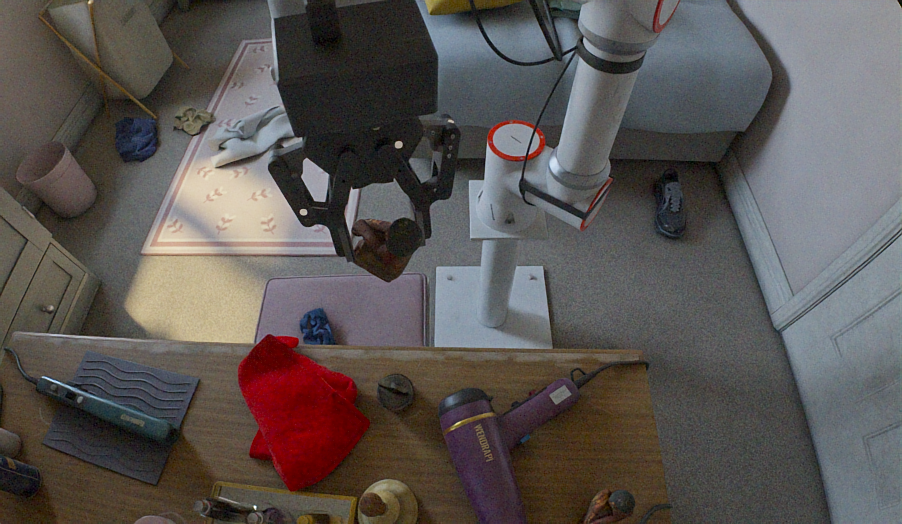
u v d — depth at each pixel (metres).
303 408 0.646
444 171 0.335
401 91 0.190
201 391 0.695
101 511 0.597
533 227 1.047
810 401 1.338
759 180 1.635
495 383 0.690
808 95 1.340
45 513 0.590
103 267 1.751
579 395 0.654
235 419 0.671
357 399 0.683
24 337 0.750
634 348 1.507
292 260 1.738
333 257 1.739
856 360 1.156
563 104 1.536
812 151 1.339
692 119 1.531
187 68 2.437
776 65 1.493
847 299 1.199
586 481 0.612
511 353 0.714
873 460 1.056
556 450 0.635
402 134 0.308
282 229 1.812
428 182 0.356
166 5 2.822
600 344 1.519
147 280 1.710
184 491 0.615
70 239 1.837
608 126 0.707
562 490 0.607
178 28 2.722
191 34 2.668
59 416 0.669
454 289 1.634
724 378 1.438
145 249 1.784
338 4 0.221
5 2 1.576
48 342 0.744
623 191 1.870
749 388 1.416
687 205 1.822
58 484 0.615
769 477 1.266
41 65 1.893
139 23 2.023
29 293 1.364
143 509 0.601
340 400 0.645
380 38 0.184
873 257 1.099
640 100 1.500
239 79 2.365
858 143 1.140
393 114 0.200
